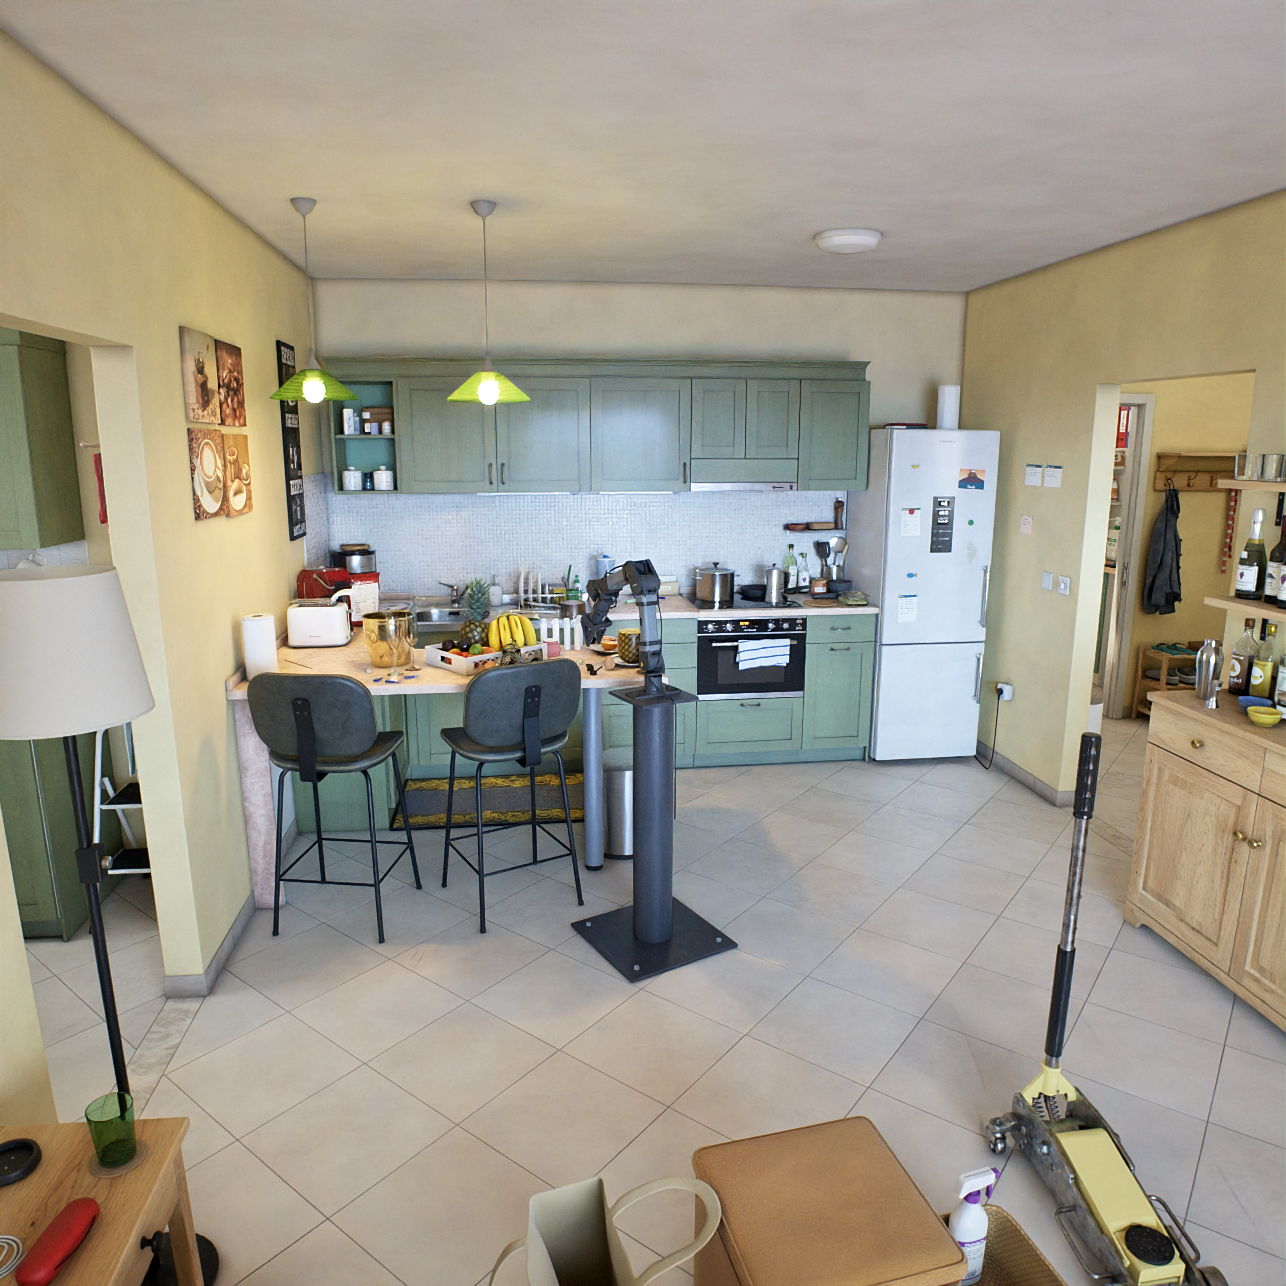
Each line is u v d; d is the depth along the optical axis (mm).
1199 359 3460
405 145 2683
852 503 5350
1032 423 4653
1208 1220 2050
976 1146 2309
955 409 4995
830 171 2954
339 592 3985
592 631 3421
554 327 5043
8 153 1873
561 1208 1797
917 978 3069
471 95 2297
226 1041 2728
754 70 2143
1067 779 4507
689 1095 2514
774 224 3688
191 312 2996
